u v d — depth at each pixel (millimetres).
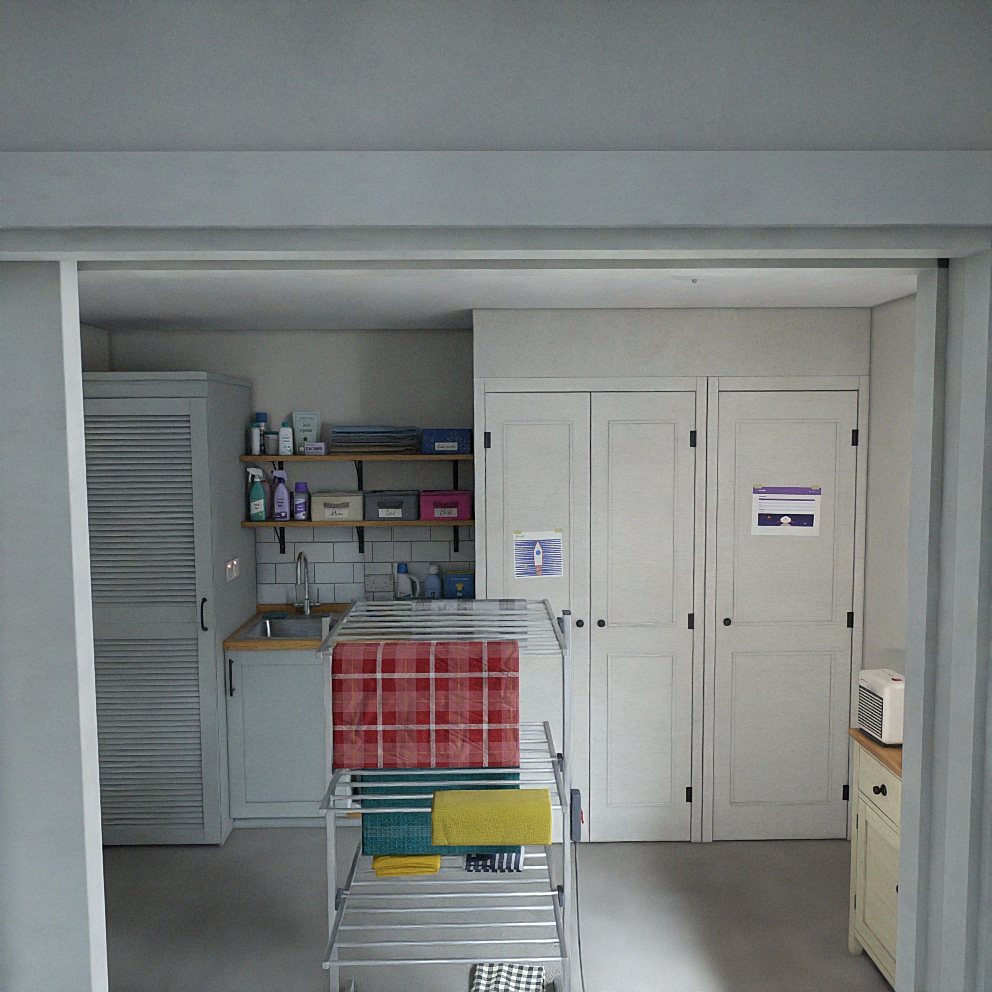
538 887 3546
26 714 893
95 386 3750
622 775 3893
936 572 944
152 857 3815
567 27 800
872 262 917
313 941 3182
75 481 887
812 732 3892
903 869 1003
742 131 810
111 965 3047
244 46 796
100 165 789
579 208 799
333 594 4551
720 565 3826
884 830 2825
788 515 3813
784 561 3829
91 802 918
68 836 903
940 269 919
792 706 3881
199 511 3776
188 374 3723
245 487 4346
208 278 2934
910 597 982
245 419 4355
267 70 798
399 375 4477
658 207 800
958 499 882
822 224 806
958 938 888
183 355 4450
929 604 947
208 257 840
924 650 952
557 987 2832
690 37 802
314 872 3677
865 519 3817
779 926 3258
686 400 3767
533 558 3809
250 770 4019
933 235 820
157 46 795
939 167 801
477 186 796
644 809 3906
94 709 926
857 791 3024
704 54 804
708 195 800
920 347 955
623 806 3900
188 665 3830
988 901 858
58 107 798
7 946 911
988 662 852
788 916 3324
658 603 3834
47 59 794
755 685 3871
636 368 3753
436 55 800
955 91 810
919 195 803
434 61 800
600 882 3582
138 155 789
